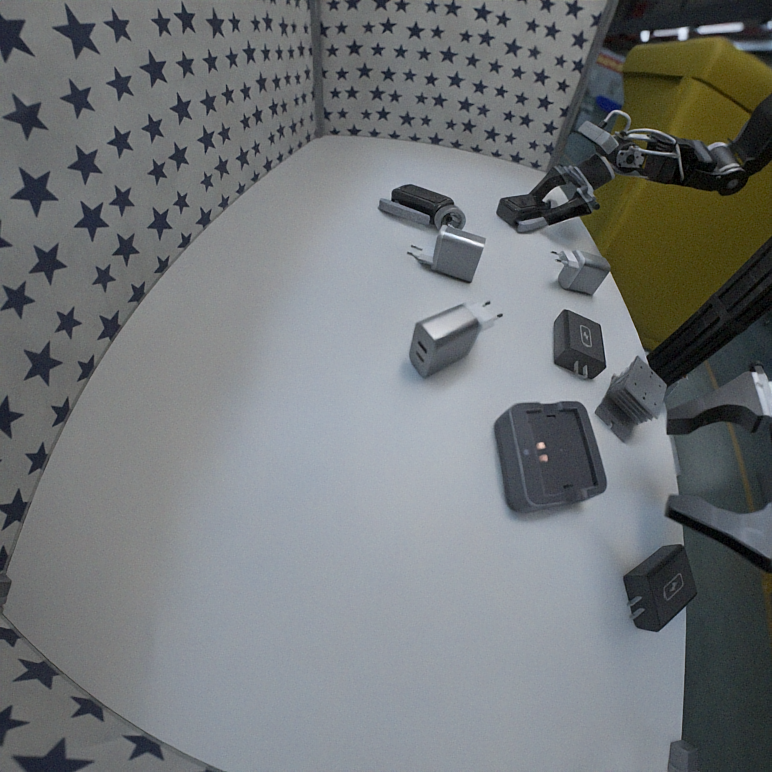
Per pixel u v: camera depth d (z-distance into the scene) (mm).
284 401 260
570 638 159
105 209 221
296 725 124
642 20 2760
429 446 245
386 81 548
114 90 159
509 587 186
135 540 183
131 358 276
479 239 309
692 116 416
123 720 99
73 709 83
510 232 436
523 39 378
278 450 237
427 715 133
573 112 484
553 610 173
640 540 197
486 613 176
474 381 280
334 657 157
